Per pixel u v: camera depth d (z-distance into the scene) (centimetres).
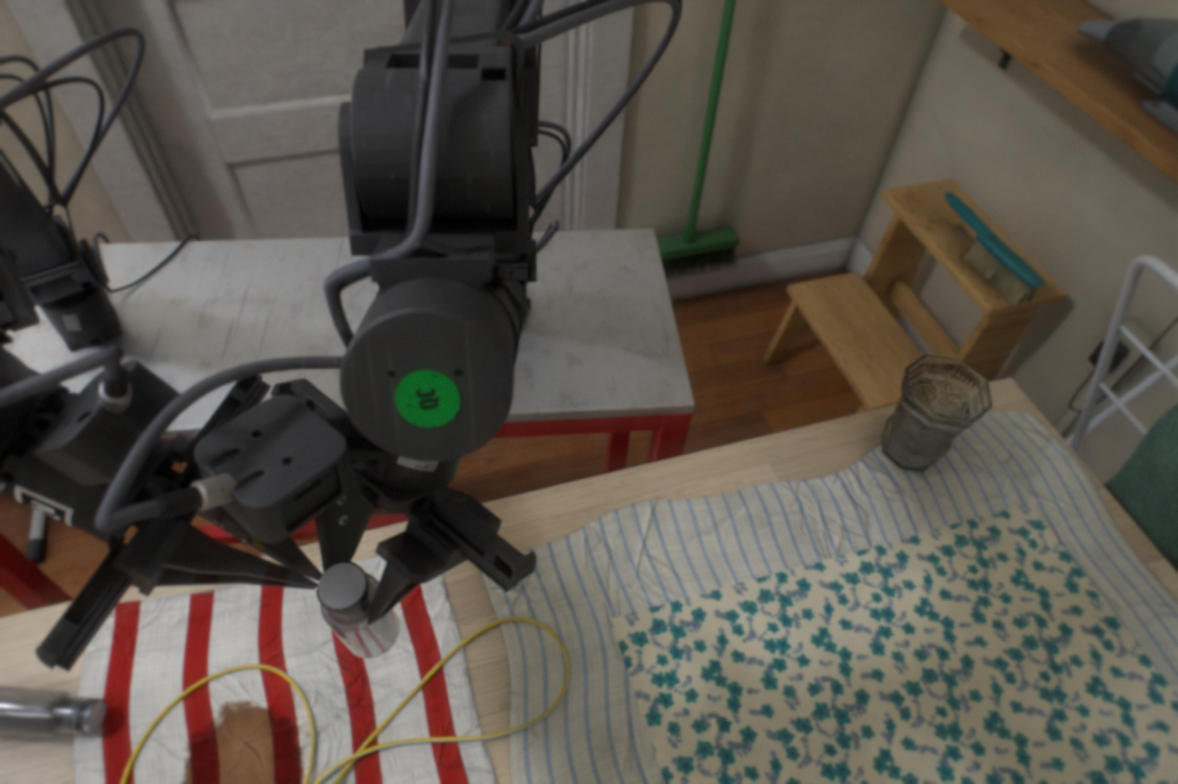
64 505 36.7
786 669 67.3
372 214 31.6
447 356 27.2
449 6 28.5
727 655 67.9
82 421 30.7
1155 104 116.3
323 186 172.9
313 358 32.4
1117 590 73.2
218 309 88.9
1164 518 88.5
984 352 164.6
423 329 26.7
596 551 74.0
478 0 43.4
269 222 175.7
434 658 67.0
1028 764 62.9
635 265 96.2
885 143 200.1
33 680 64.9
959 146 179.6
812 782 61.6
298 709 64.0
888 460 82.0
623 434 130.5
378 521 148.2
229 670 65.5
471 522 37.0
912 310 189.2
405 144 29.3
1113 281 148.4
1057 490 80.3
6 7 122.7
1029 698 66.4
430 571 36.0
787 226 212.8
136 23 136.9
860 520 77.2
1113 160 143.3
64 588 159.1
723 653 68.0
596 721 64.1
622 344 87.5
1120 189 143.2
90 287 78.7
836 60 176.3
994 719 65.1
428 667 66.5
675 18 50.5
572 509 77.1
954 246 160.8
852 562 74.1
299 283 92.1
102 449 30.8
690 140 181.2
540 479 179.8
